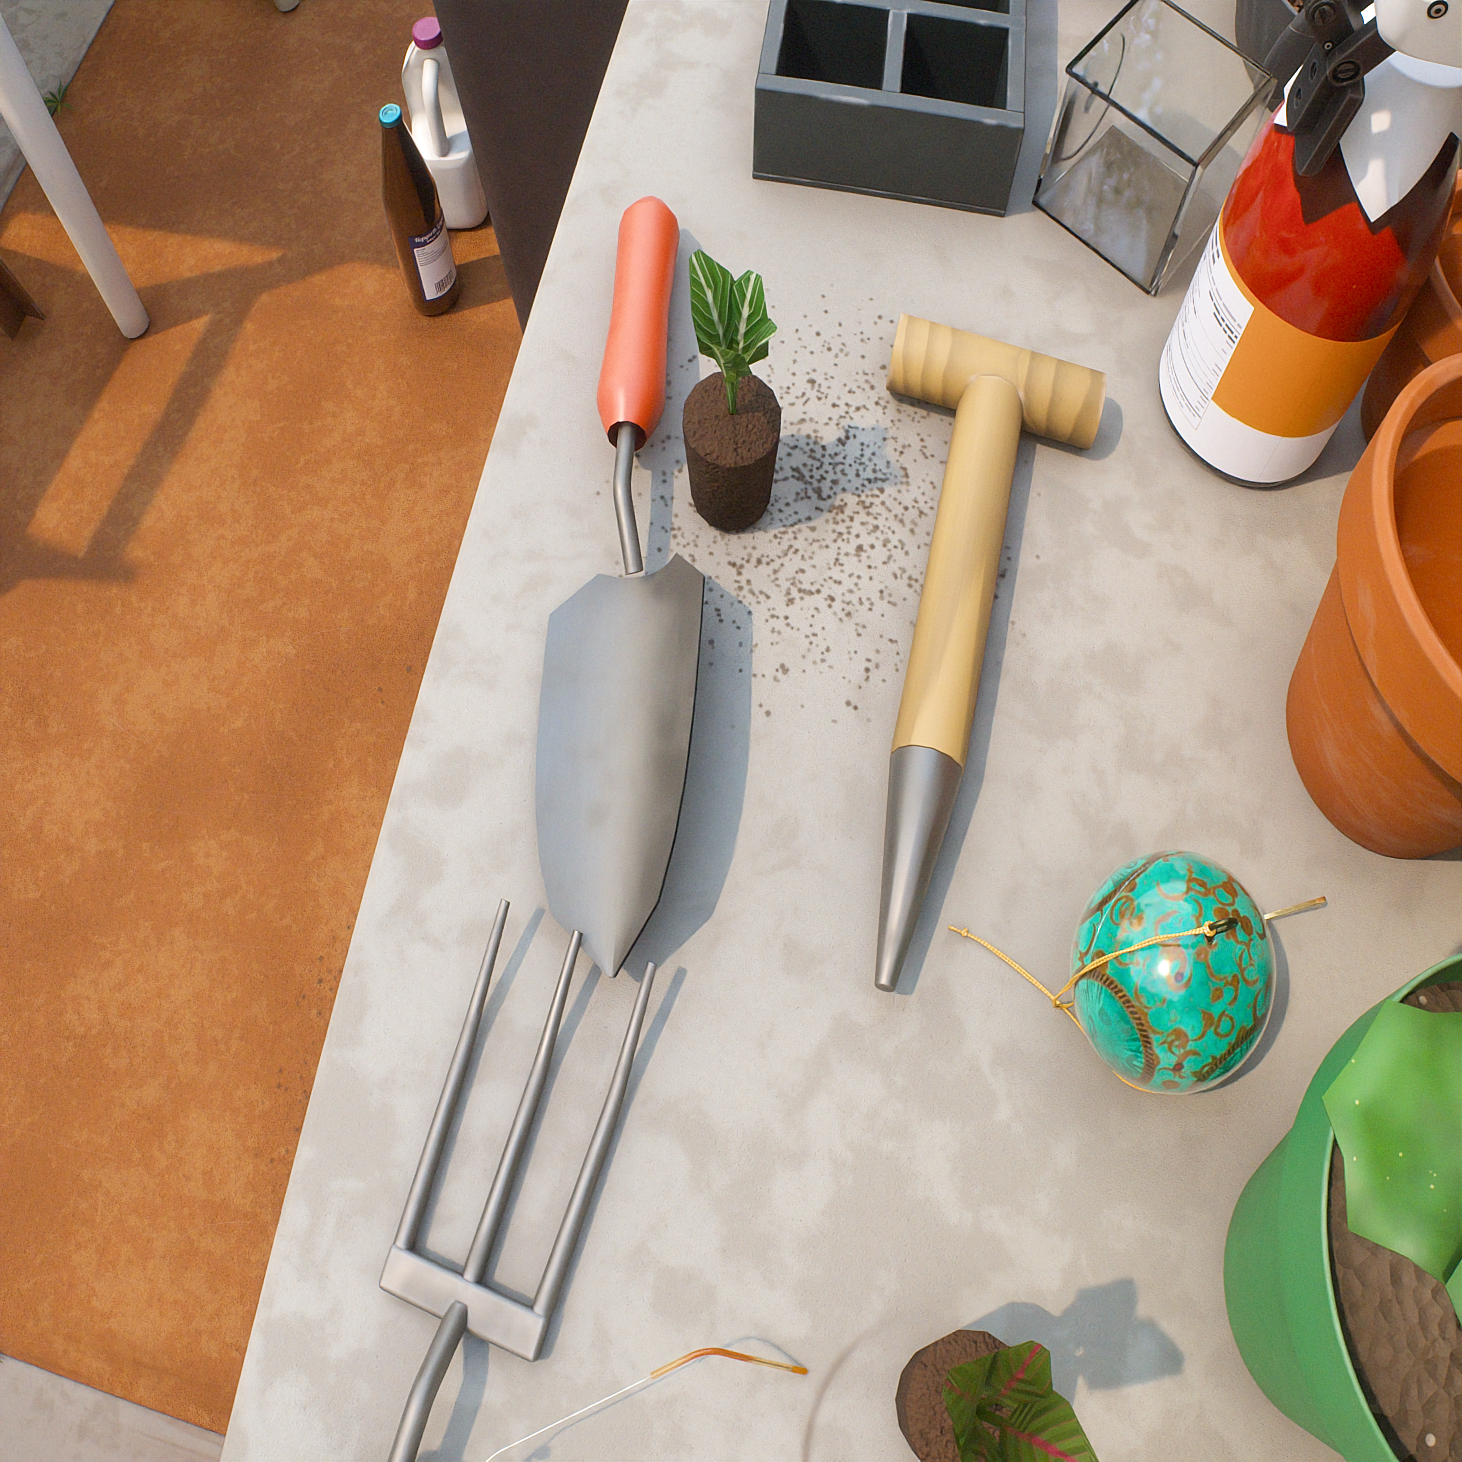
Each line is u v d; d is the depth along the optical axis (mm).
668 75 639
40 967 1323
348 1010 458
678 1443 405
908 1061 454
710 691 508
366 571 1511
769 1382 413
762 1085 451
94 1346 1180
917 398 554
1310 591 529
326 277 1684
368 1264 425
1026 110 634
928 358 536
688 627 487
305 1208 432
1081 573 530
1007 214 606
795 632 518
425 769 494
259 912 1352
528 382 564
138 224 1726
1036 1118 447
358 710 1443
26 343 1646
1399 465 427
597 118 628
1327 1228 325
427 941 469
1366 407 554
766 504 532
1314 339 462
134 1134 1259
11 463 1571
